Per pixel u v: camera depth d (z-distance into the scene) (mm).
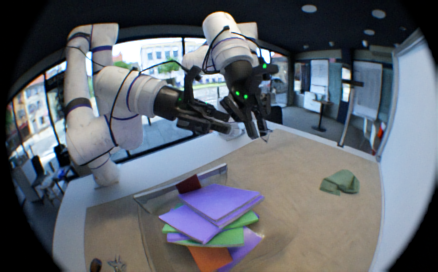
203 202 315
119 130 255
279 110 1761
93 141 190
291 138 881
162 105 230
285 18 1573
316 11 1038
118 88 198
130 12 897
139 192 463
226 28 236
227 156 745
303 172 535
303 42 2789
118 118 242
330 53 2836
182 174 606
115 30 331
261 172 587
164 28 1661
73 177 1114
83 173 854
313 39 2336
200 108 276
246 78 247
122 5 671
